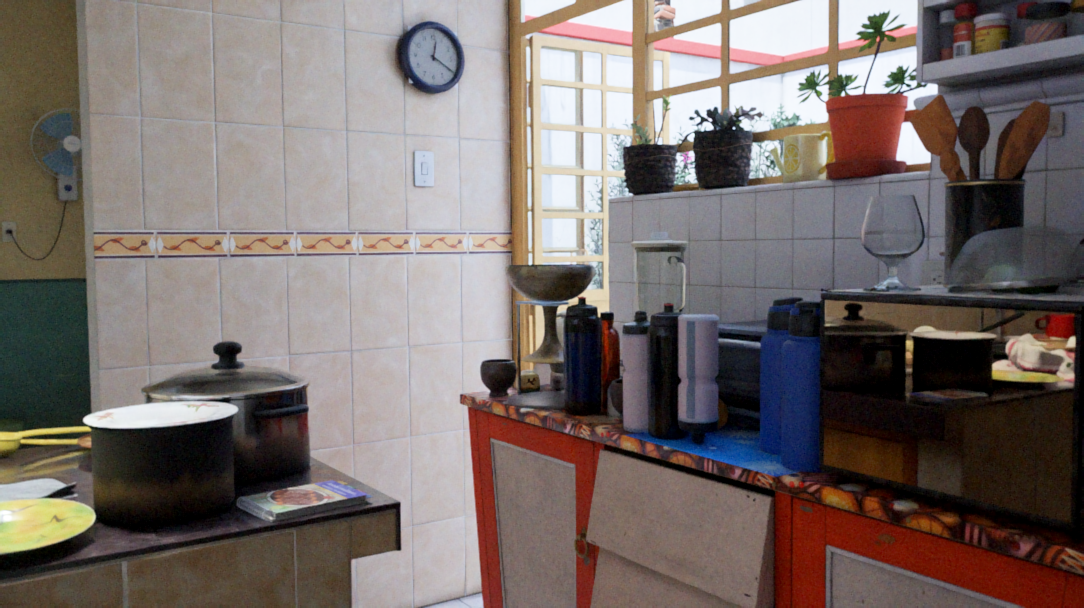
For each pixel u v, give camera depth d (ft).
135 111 8.354
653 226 7.953
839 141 6.283
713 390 5.466
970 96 5.466
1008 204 4.630
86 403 17.940
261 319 9.074
